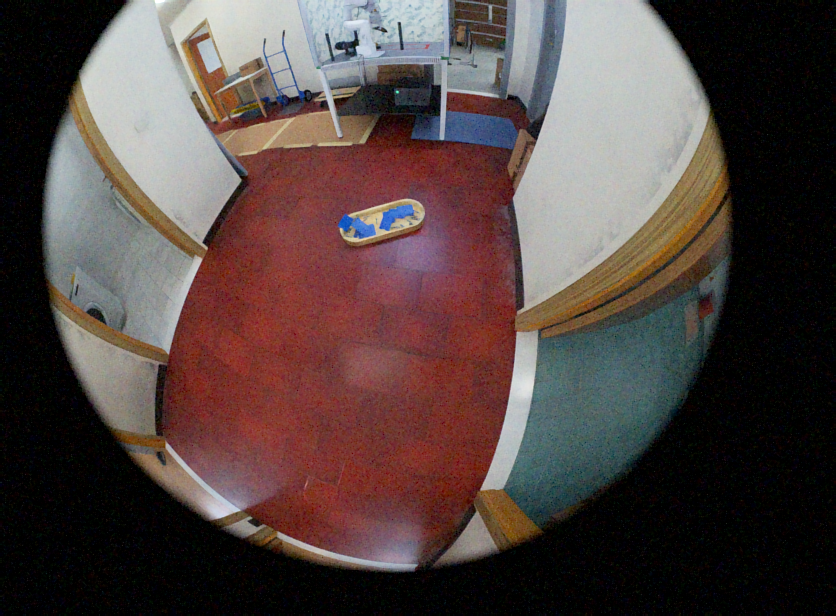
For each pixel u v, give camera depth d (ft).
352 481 1.450
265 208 4.622
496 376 2.257
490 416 1.915
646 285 0.757
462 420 1.965
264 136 7.024
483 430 1.803
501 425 1.785
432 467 1.552
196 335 2.877
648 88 0.363
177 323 3.007
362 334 2.879
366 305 3.132
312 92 8.542
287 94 8.709
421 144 5.280
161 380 1.980
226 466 1.198
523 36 4.431
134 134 1.667
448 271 3.295
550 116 2.043
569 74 1.360
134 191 1.974
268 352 2.757
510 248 3.363
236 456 1.447
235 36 5.559
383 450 1.809
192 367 2.448
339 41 4.563
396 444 1.859
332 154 5.471
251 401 2.224
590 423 1.195
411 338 2.776
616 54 0.528
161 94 1.961
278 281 3.500
